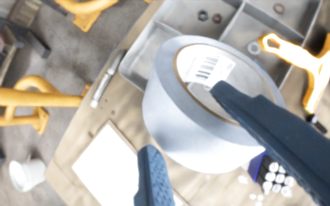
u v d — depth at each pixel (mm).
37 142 1477
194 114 89
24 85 1049
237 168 272
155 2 329
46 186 1428
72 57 1414
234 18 254
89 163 337
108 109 338
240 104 72
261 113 60
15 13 1348
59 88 1430
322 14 244
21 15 1499
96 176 332
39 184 1456
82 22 1378
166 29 295
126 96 330
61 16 1501
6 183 1638
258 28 274
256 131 58
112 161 324
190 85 270
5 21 1230
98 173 331
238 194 268
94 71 1342
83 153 342
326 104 238
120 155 321
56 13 1527
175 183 296
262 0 273
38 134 1477
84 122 351
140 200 73
